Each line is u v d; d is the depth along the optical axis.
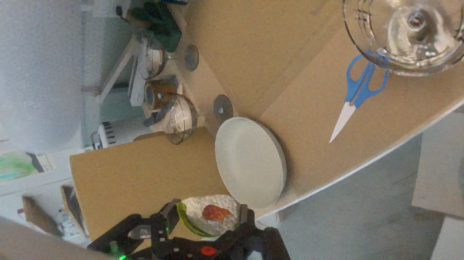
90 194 0.350
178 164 0.475
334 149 0.315
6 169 0.899
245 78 0.428
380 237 1.058
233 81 0.456
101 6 0.575
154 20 0.574
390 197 0.997
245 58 0.417
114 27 0.675
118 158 0.415
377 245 1.076
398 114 0.236
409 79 0.217
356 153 0.289
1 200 1.079
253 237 0.159
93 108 0.957
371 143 0.270
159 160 0.458
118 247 0.136
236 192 0.480
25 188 1.145
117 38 0.721
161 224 0.152
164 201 0.414
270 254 0.131
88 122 1.018
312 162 0.350
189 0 0.512
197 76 0.555
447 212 0.761
